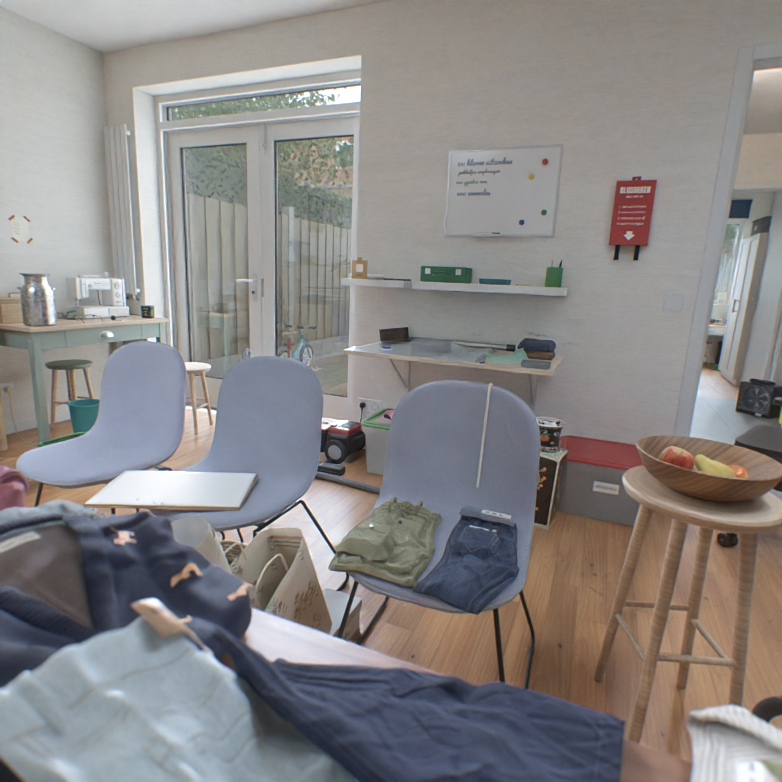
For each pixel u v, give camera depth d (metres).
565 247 2.649
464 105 2.721
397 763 0.315
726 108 2.282
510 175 2.684
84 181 3.613
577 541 2.254
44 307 2.958
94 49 3.563
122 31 3.277
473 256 2.846
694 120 2.336
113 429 1.977
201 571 0.537
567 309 2.700
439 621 1.687
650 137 2.415
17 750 0.270
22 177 3.238
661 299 2.519
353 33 2.887
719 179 2.330
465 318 2.927
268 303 3.741
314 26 2.971
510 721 0.393
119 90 3.624
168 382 1.899
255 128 3.522
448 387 1.453
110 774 0.271
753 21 2.192
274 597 1.144
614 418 2.705
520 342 2.590
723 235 2.470
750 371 5.722
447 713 0.381
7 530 0.494
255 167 3.578
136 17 3.086
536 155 2.617
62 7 3.003
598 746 0.384
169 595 0.501
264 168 3.551
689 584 1.960
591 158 2.529
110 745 0.283
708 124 2.318
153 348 1.947
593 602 1.823
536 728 0.398
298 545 1.305
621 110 2.442
